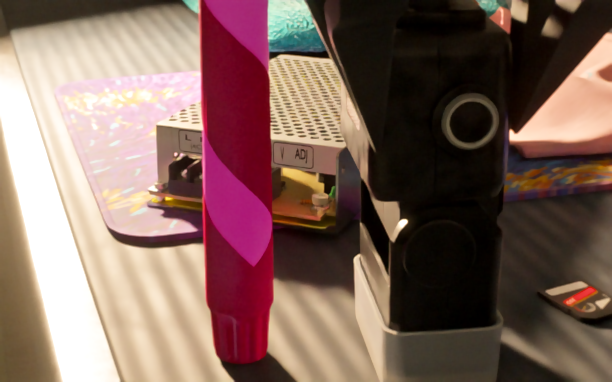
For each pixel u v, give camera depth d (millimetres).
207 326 462
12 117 739
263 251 419
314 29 840
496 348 443
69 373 437
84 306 490
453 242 387
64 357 449
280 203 555
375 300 425
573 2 349
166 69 825
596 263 515
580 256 522
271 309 476
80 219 566
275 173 554
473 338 404
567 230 550
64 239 556
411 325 399
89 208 580
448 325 401
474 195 387
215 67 394
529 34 377
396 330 400
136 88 767
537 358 436
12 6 1034
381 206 422
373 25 329
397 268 392
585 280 493
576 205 580
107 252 529
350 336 454
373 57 339
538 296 485
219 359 437
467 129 373
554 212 571
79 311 486
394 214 398
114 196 585
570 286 488
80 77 807
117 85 775
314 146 540
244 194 408
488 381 420
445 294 396
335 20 318
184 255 526
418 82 370
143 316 470
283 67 667
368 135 369
